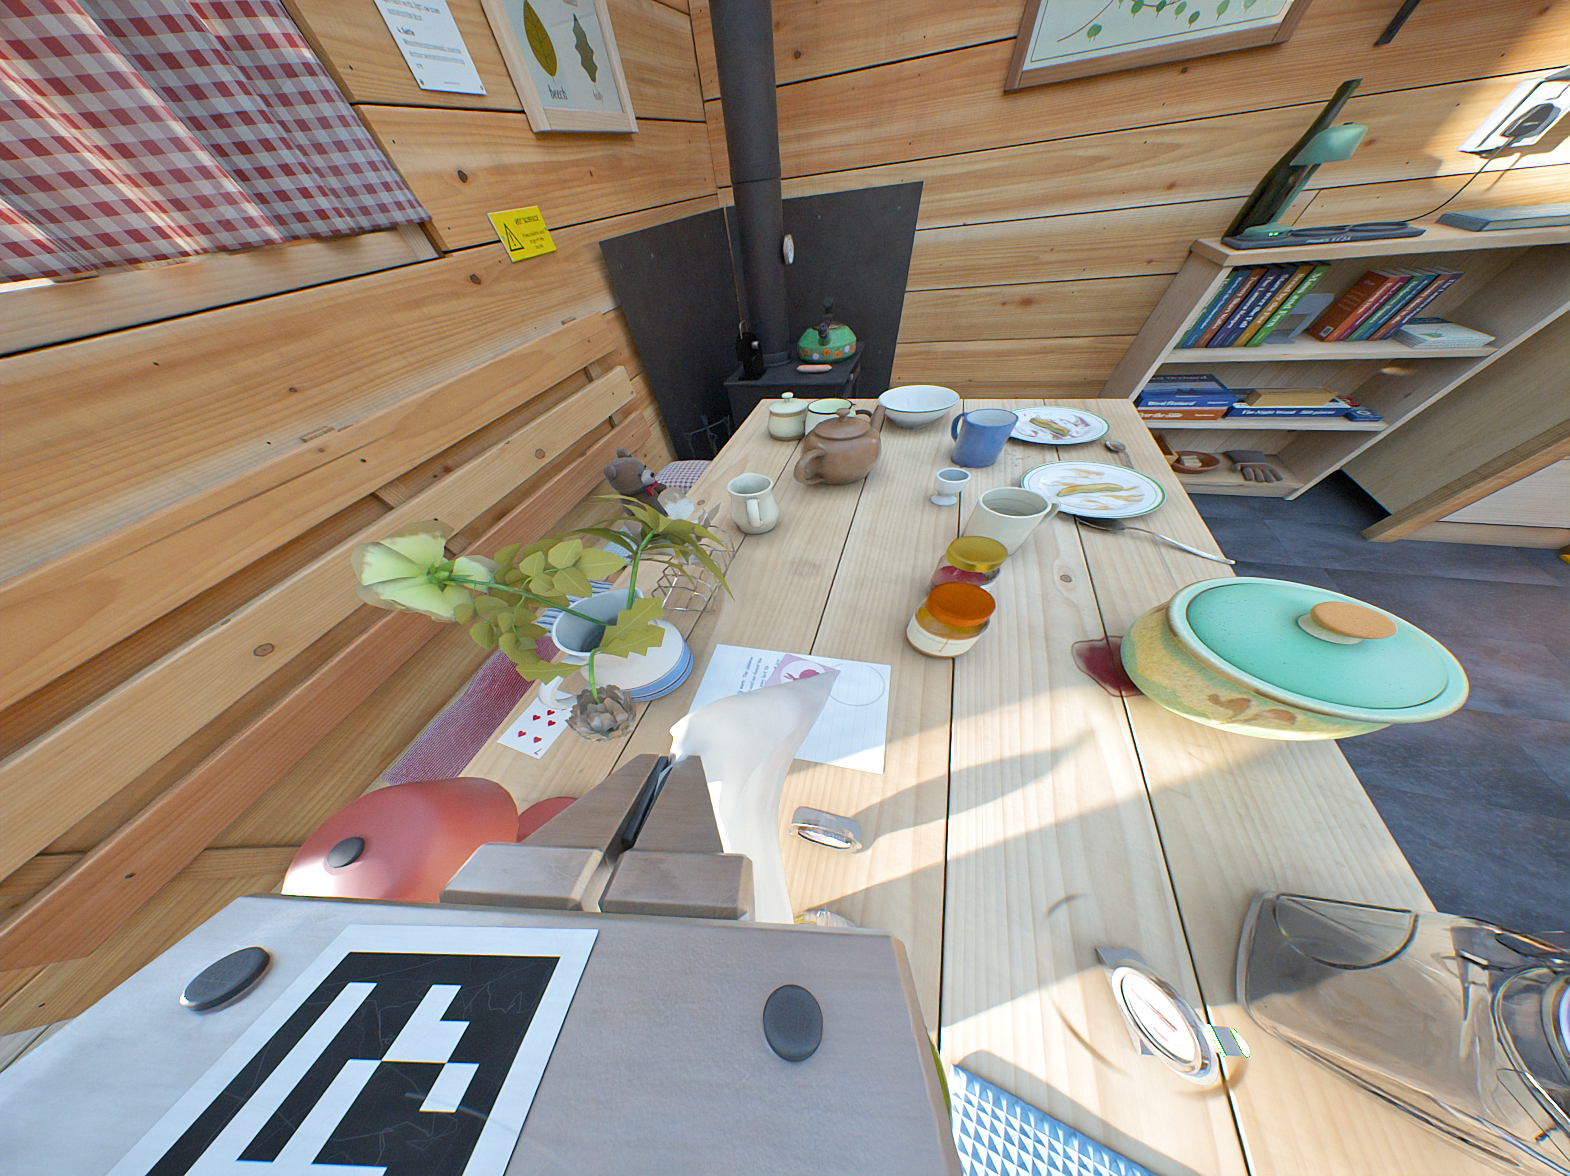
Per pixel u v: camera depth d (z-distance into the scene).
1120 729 0.394
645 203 1.064
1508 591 1.205
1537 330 1.032
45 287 0.386
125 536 0.418
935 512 0.655
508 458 0.808
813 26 1.035
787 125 1.194
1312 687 0.283
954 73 1.047
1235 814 0.337
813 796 0.381
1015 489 0.535
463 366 0.727
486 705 0.754
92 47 0.364
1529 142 0.918
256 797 0.559
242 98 0.444
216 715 0.507
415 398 0.635
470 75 0.639
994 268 1.363
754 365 1.333
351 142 0.535
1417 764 0.929
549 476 0.962
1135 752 0.378
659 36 0.988
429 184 0.625
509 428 0.838
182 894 0.539
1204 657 0.315
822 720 0.431
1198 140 1.048
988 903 0.315
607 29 0.824
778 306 1.252
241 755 0.536
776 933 0.050
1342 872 0.306
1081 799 0.356
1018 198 1.211
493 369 0.741
